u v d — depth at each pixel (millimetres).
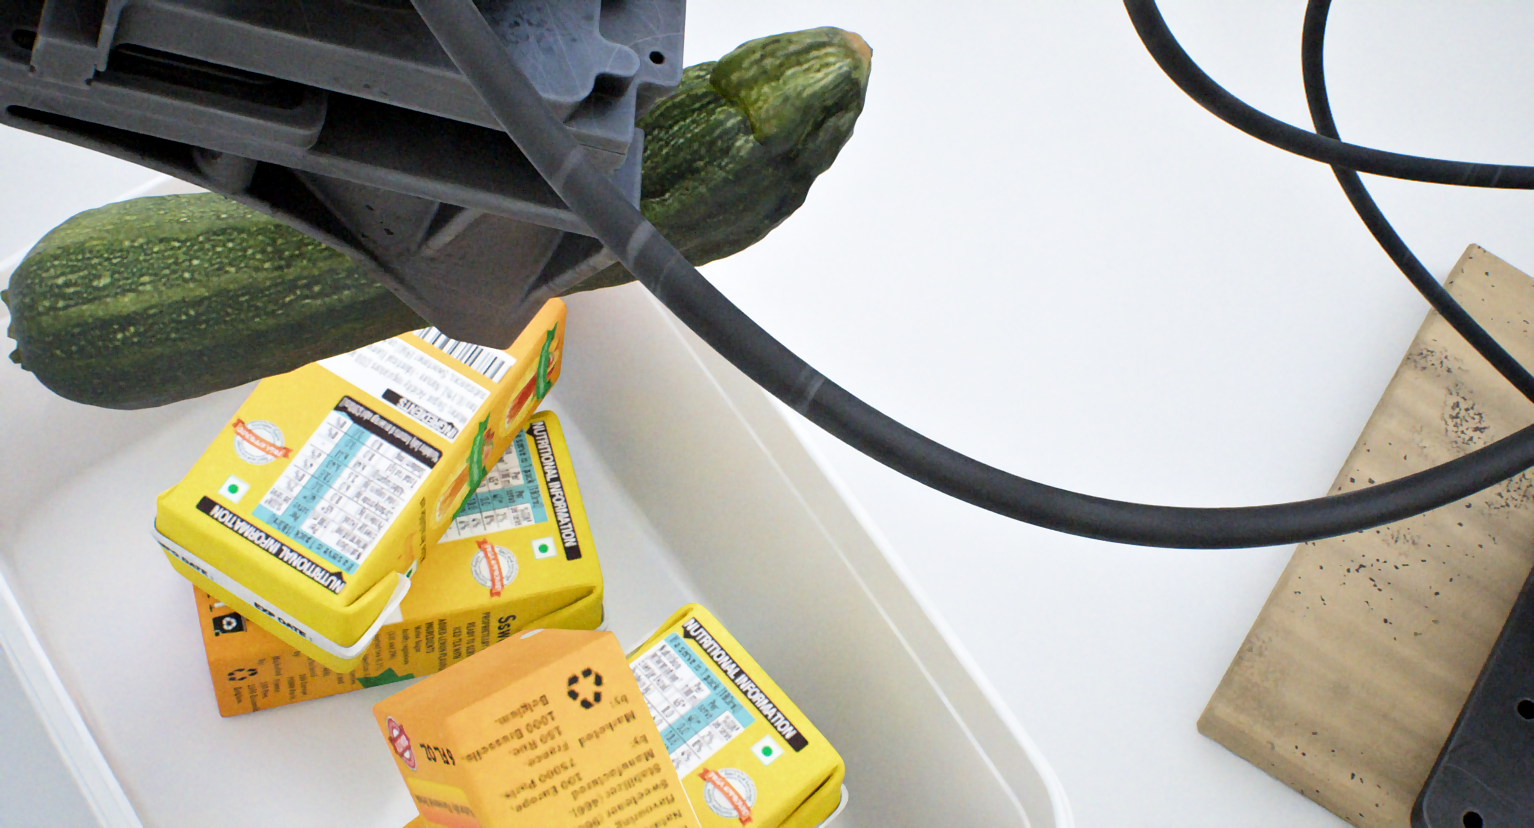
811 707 627
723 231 418
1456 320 579
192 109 338
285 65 334
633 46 357
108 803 510
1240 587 687
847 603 585
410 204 390
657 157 413
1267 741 647
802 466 575
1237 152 765
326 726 627
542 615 619
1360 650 663
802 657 620
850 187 737
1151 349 723
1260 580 689
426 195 356
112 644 629
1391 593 674
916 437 259
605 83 348
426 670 630
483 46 234
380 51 333
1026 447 700
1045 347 718
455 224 375
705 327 247
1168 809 650
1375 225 564
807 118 406
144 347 433
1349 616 668
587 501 670
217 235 431
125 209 442
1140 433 708
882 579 564
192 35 328
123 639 631
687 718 551
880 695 590
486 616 609
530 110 236
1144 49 780
